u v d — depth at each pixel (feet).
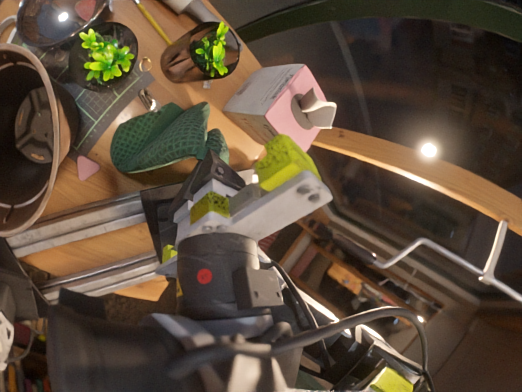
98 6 0.336
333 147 1.619
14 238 0.385
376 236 4.956
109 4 0.393
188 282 0.299
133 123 0.753
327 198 0.331
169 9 0.598
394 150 1.267
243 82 1.066
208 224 0.329
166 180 1.027
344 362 0.497
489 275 0.544
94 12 0.346
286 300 0.680
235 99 1.013
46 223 0.539
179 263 0.339
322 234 5.437
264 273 0.318
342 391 0.432
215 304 0.266
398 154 1.236
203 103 0.892
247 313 0.272
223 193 0.408
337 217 6.103
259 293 0.281
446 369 2.416
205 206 0.344
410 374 0.309
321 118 0.903
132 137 0.780
